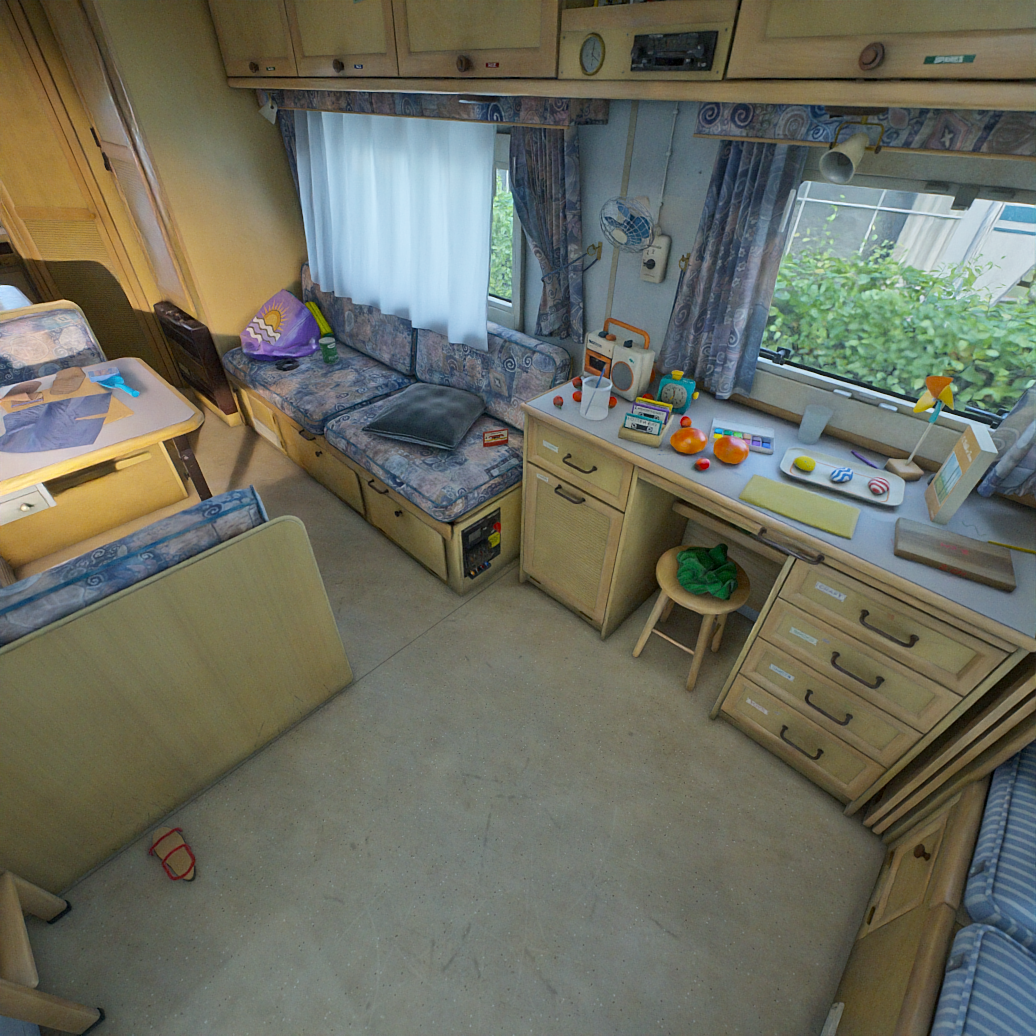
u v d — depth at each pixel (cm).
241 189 246.3
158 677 119.1
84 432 158.0
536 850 135.1
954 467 112.6
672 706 167.3
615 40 112.0
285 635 141.5
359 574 210.4
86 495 216.5
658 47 106.2
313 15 172.0
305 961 117.2
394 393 240.4
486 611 196.5
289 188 260.6
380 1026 109.3
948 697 107.5
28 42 229.9
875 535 111.9
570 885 129.2
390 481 190.5
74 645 102.2
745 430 145.5
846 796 143.1
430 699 167.9
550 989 114.2
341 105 197.9
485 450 197.0
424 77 162.5
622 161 151.7
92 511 220.8
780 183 120.7
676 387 149.0
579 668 177.8
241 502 119.1
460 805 143.2
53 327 211.3
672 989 114.5
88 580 101.1
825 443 141.1
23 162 260.4
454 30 138.3
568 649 183.7
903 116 96.8
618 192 156.7
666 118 138.4
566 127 139.6
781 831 139.4
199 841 135.5
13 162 260.7
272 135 245.4
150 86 208.4
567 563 181.4
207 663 127.1
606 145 152.8
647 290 164.5
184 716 129.4
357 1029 108.9
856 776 134.6
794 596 122.4
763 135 113.0
